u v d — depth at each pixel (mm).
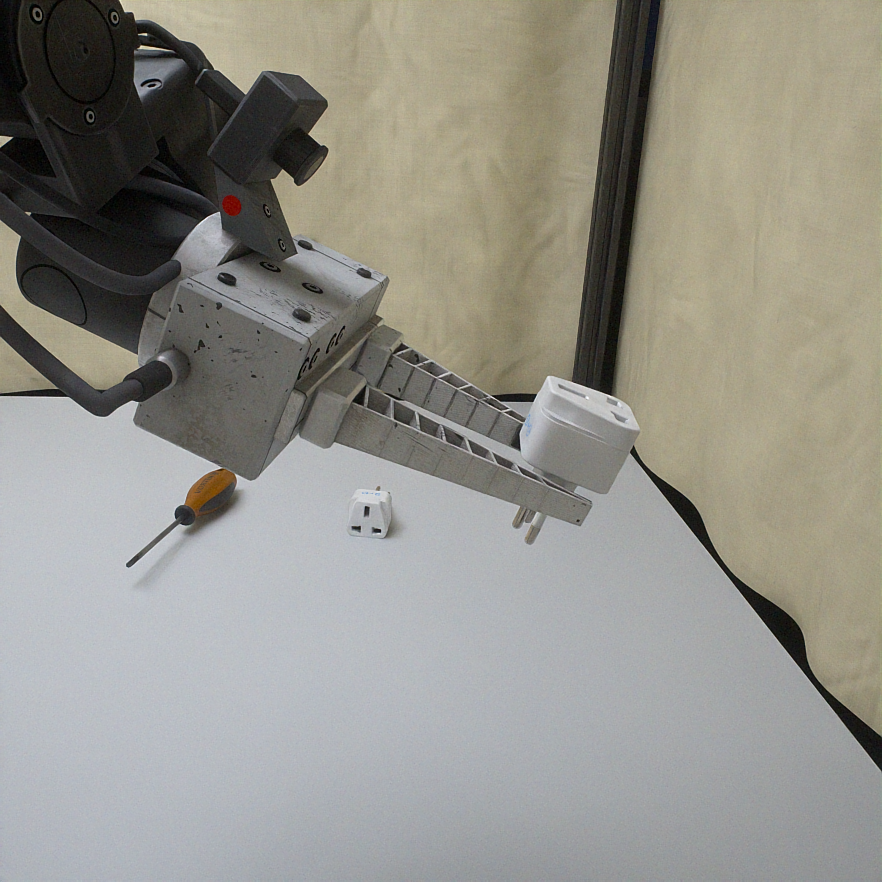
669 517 866
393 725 568
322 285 326
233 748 540
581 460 313
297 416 280
